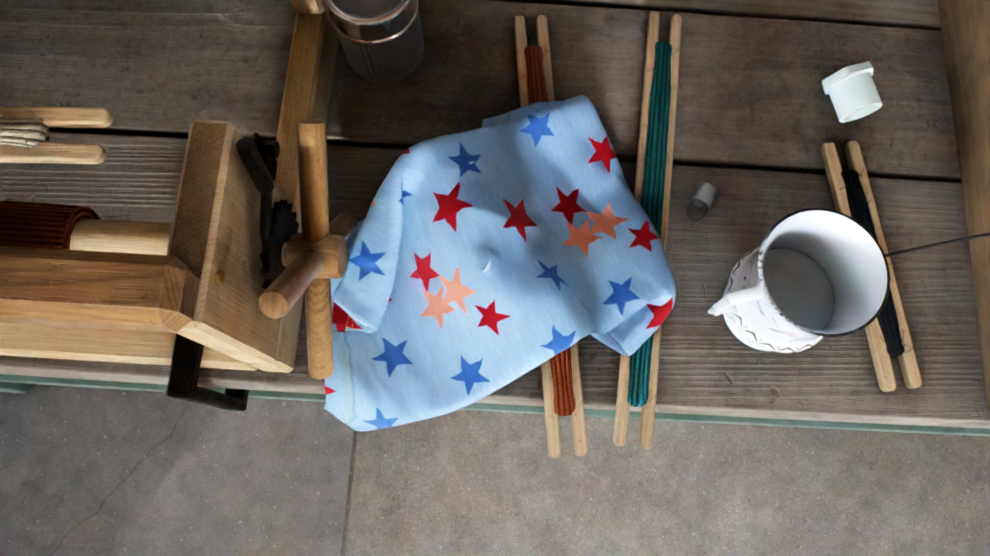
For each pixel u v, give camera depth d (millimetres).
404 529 1233
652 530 1241
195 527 1225
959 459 1283
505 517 1242
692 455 1276
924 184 572
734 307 493
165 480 1244
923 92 594
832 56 601
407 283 525
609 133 578
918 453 1284
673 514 1249
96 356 504
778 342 490
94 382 1089
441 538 1231
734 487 1263
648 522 1245
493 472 1261
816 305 521
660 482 1263
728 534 1242
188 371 490
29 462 1247
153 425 1269
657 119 569
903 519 1254
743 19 609
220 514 1232
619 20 606
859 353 535
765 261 528
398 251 515
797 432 1290
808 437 1288
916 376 520
